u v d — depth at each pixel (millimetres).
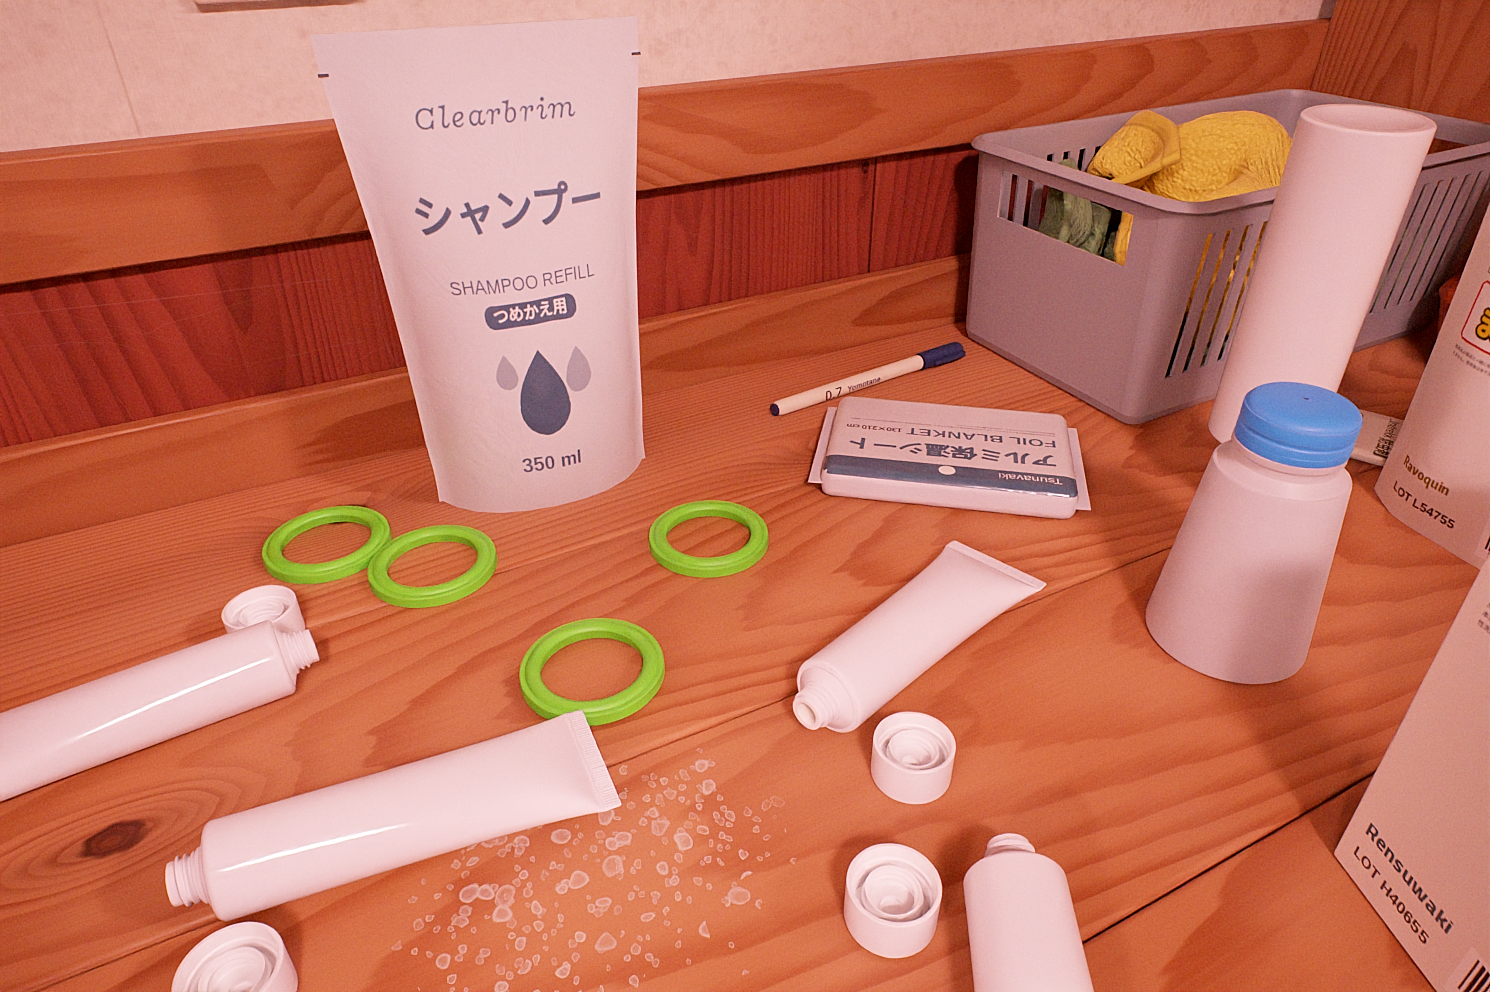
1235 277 517
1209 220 480
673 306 577
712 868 309
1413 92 669
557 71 404
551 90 405
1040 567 440
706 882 305
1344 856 307
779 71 544
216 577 436
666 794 334
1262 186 552
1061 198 584
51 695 342
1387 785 286
